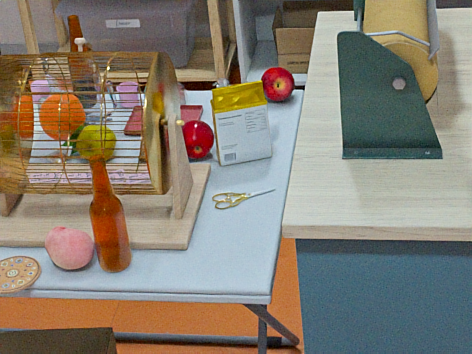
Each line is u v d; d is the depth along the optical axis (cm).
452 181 158.3
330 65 198.6
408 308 159.0
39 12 407.2
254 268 168.4
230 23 391.2
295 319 262.4
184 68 375.4
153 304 273.4
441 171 161.1
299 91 223.7
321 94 188.2
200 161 200.9
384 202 155.0
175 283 166.8
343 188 159.5
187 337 257.3
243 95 193.5
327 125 177.7
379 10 174.8
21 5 365.0
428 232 149.1
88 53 178.2
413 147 167.5
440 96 183.1
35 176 188.9
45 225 182.8
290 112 215.4
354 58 161.4
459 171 160.6
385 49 159.8
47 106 202.3
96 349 240.7
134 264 172.6
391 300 158.8
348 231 151.3
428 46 159.2
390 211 152.7
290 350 252.3
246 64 367.3
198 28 399.2
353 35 159.5
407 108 164.2
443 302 157.4
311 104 185.1
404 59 161.9
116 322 268.2
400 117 165.2
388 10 172.7
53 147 211.8
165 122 178.1
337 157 167.9
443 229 148.5
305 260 157.7
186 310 269.8
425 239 149.8
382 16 171.7
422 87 163.8
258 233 177.2
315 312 162.4
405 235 150.1
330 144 171.9
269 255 171.2
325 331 164.0
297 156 169.4
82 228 180.8
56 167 200.9
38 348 241.4
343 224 151.1
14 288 169.0
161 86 176.9
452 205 152.6
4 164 182.0
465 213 150.4
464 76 189.0
